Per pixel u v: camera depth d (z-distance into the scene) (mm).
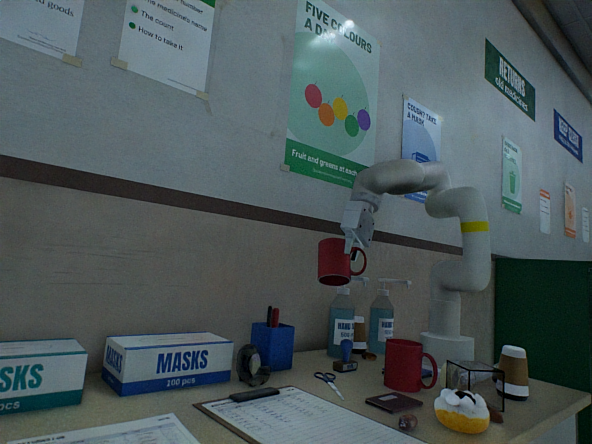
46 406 578
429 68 1702
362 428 598
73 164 765
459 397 648
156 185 875
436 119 1714
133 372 665
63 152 755
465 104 1919
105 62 814
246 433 546
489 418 634
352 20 1364
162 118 891
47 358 582
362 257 1339
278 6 1139
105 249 797
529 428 673
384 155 1451
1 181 689
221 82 999
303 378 857
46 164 735
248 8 1067
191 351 737
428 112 1672
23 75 717
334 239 944
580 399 881
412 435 599
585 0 2774
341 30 1320
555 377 1778
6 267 688
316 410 658
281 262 1103
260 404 663
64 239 749
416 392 823
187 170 926
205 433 545
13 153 702
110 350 721
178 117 917
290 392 740
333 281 943
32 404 567
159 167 881
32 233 715
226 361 785
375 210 998
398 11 1561
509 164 2253
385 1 1503
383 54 1478
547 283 1857
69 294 750
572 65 3132
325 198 1232
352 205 948
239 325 1001
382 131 1450
